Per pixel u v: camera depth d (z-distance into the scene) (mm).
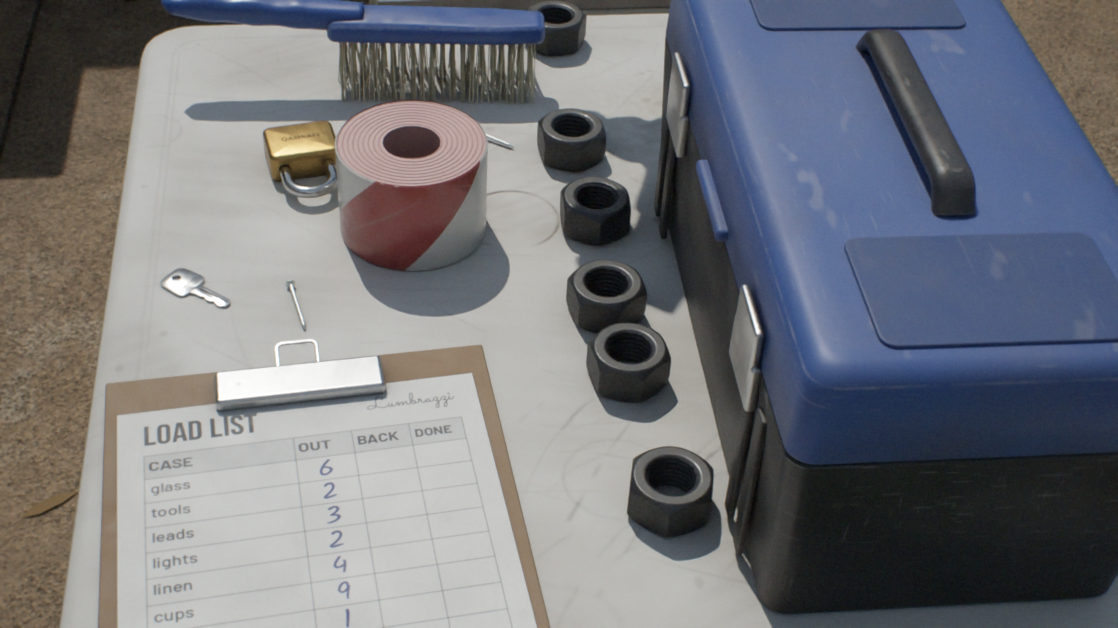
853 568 755
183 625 754
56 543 1726
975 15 907
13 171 2256
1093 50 2684
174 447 845
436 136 977
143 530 799
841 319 689
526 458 857
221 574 779
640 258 1000
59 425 1866
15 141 2314
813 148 792
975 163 789
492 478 839
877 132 806
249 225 1005
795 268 716
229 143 1075
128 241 986
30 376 1929
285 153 1032
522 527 814
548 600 782
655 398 899
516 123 1113
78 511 815
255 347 916
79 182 2243
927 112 789
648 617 777
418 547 799
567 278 946
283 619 760
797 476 701
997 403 679
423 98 1125
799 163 781
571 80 1161
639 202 1046
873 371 666
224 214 1013
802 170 776
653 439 874
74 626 755
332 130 1057
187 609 761
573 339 936
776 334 713
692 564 805
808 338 681
